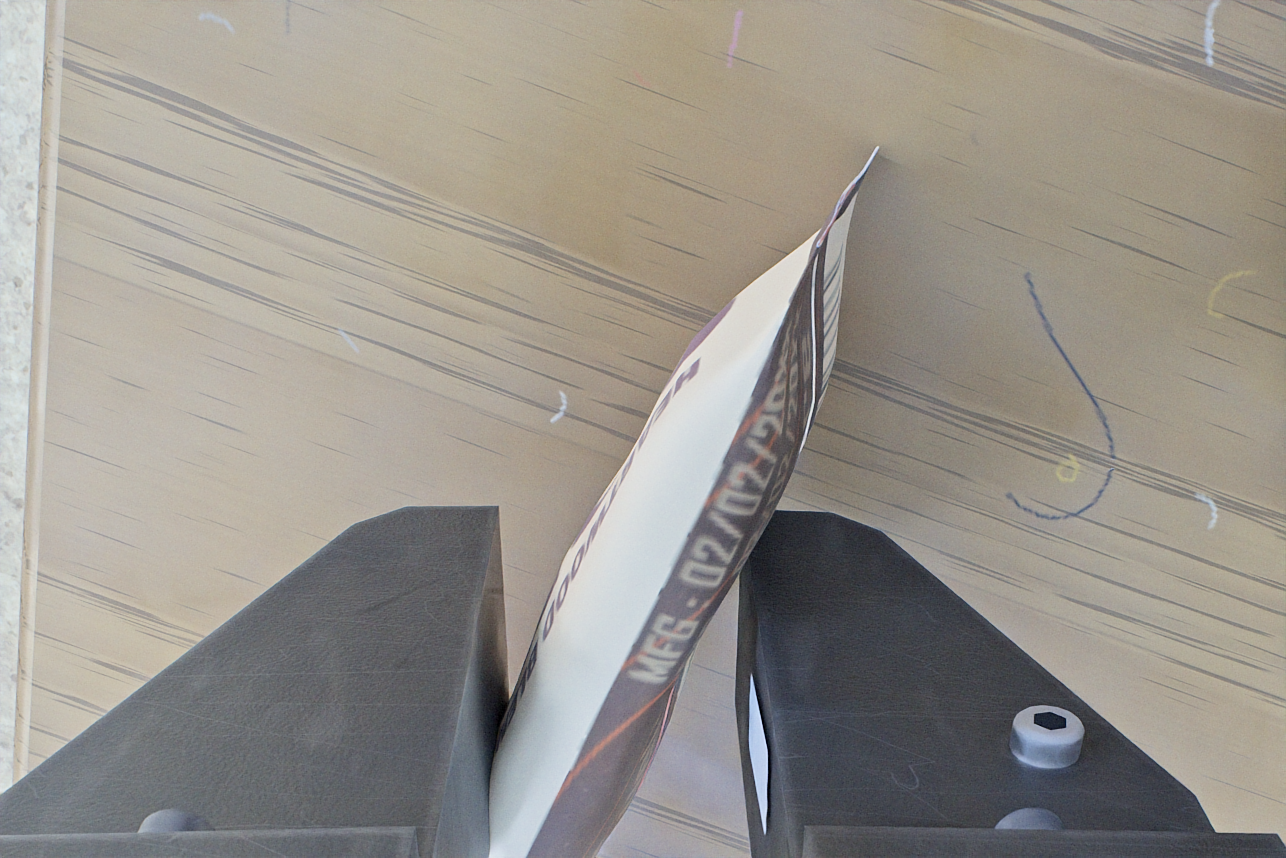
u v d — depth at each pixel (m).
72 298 0.191
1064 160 0.165
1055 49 0.160
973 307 0.175
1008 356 0.177
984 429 0.182
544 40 0.167
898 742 0.127
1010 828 0.107
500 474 0.195
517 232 0.178
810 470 0.188
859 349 0.179
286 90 0.174
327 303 0.186
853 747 0.126
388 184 0.178
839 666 0.137
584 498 0.195
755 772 0.143
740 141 0.169
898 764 0.124
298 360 0.191
